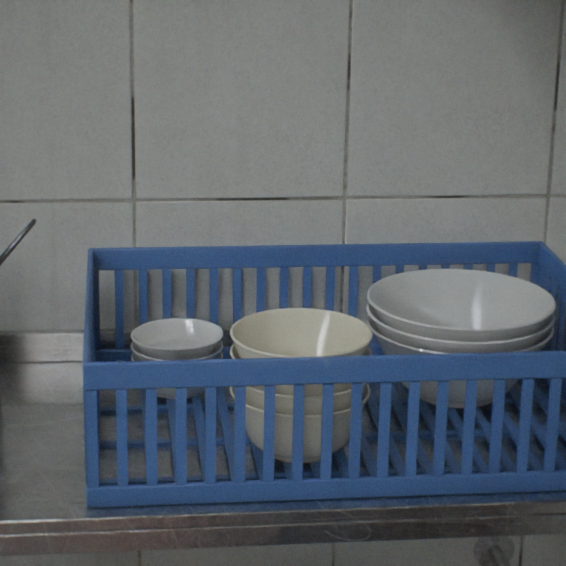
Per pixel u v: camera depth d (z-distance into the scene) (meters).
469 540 1.544
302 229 1.414
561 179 1.429
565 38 1.385
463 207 1.426
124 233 1.394
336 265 1.398
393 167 1.404
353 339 1.211
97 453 1.109
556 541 1.557
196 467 1.197
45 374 1.383
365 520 1.138
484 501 1.149
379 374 1.116
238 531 1.127
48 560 1.493
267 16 1.345
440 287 1.388
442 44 1.372
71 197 1.376
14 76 1.334
